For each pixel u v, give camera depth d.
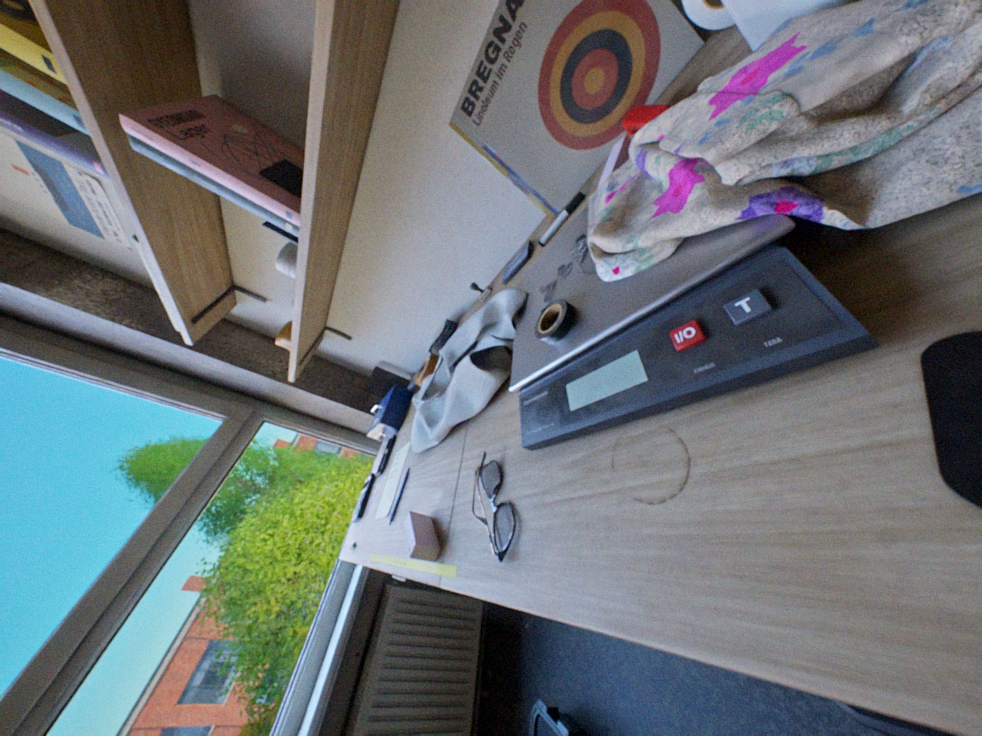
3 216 0.984
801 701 0.597
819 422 0.153
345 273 0.970
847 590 0.124
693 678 0.744
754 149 0.183
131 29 0.464
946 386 0.123
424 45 0.520
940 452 0.117
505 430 0.428
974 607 0.101
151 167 0.596
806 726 0.580
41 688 0.807
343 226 0.777
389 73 0.557
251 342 1.280
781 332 0.165
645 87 0.472
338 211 0.685
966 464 0.112
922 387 0.130
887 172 0.158
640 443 0.235
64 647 0.854
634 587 0.193
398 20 0.501
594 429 0.268
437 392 0.702
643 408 0.224
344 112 0.483
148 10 0.472
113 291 1.106
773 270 0.177
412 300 1.026
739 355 0.179
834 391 0.153
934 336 0.133
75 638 0.870
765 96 0.175
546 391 0.329
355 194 0.743
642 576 0.192
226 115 0.595
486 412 0.512
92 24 0.421
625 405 0.237
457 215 0.759
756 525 0.156
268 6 0.509
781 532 0.147
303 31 0.528
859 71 0.148
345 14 0.365
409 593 1.246
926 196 0.144
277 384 1.279
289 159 0.630
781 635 0.133
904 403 0.132
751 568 0.151
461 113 0.578
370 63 0.486
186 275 0.835
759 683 0.652
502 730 1.122
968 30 0.131
